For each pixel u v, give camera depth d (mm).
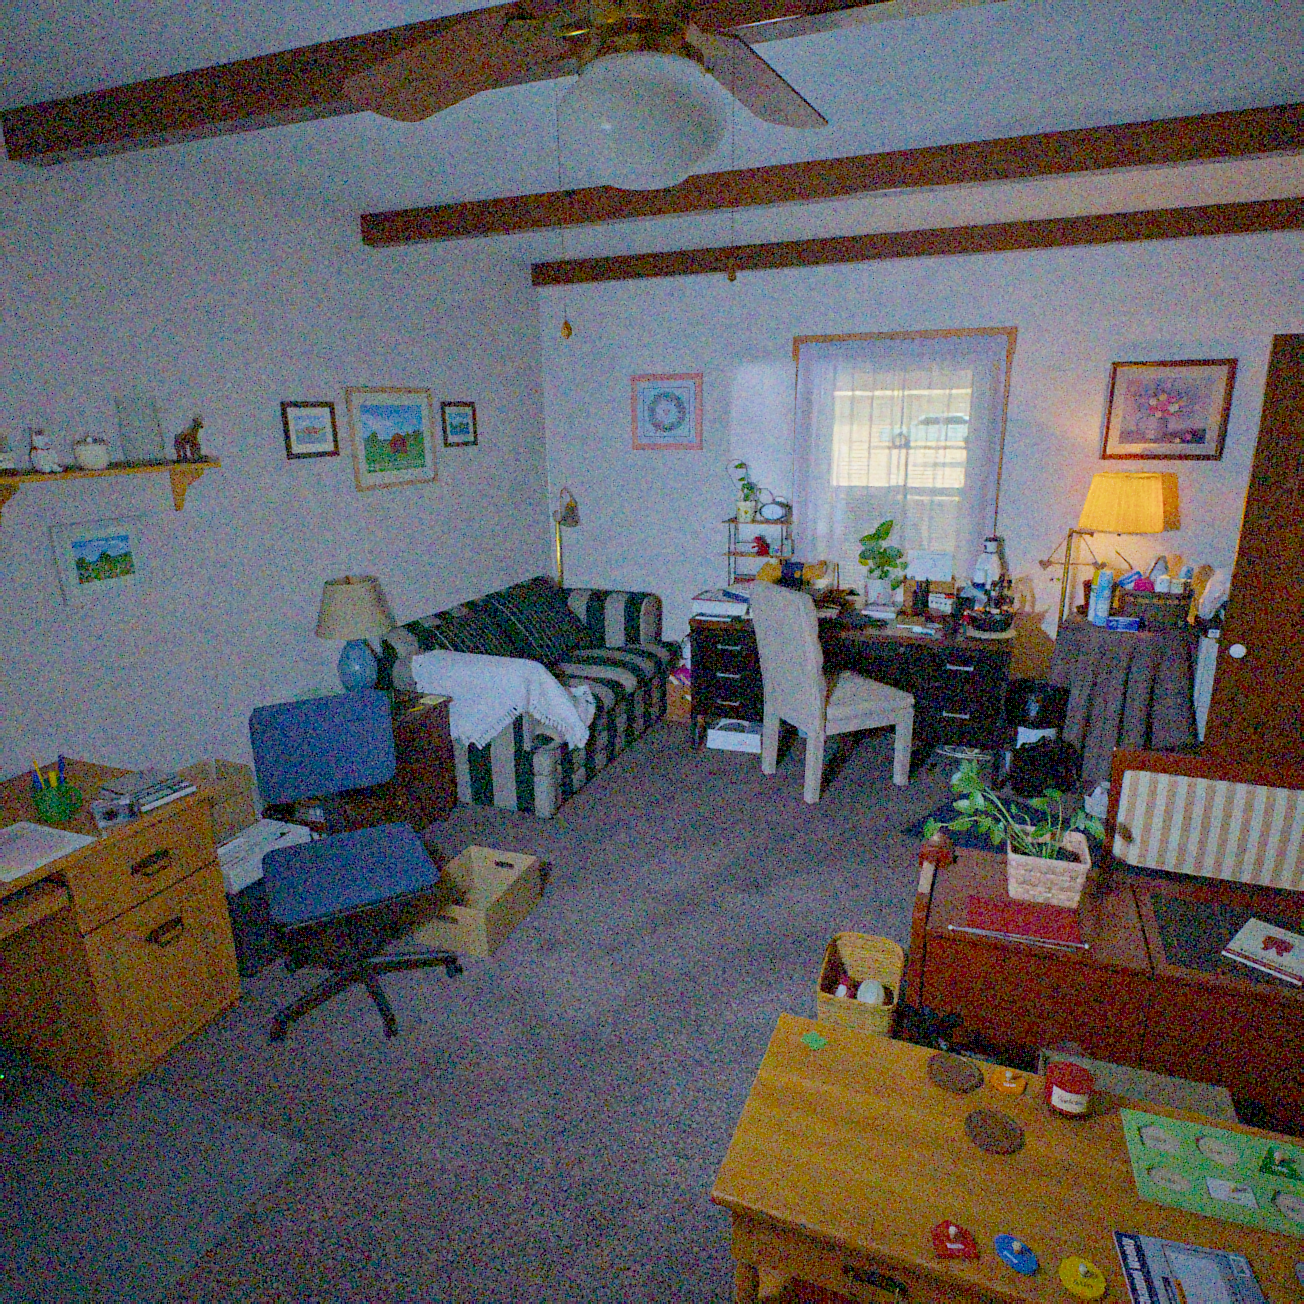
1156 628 3896
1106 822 2423
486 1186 2027
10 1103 2279
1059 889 2296
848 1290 1415
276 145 2698
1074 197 3547
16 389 2465
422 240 3598
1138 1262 1349
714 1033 2512
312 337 3471
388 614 4054
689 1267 1829
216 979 2547
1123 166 2638
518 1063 2408
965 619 4170
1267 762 3501
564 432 5222
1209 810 2309
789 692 3966
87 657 2728
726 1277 1806
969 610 4057
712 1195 1488
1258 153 2516
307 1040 2509
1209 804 2306
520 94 2296
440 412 4283
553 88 2257
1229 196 3571
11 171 2402
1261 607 3365
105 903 2193
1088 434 4193
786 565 4591
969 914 2268
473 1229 1921
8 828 2210
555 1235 1904
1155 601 3860
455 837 3692
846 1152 1563
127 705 2869
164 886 2349
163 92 2144
